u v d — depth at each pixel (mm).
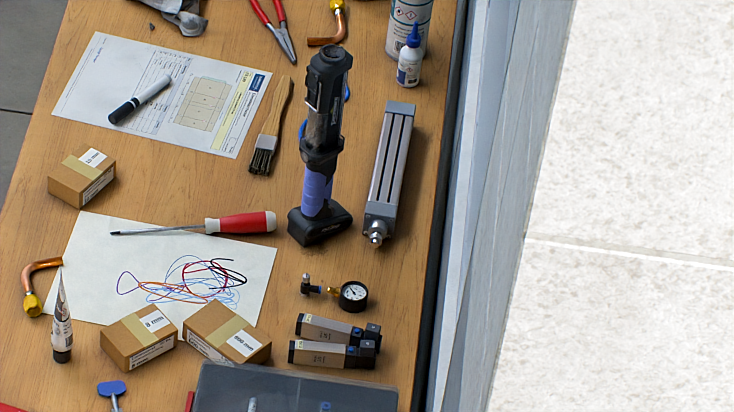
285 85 3344
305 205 3077
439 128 3312
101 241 3095
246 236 3122
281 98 3321
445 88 3379
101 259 3070
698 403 1640
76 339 2961
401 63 3346
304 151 2996
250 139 3268
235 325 2948
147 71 3364
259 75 3373
